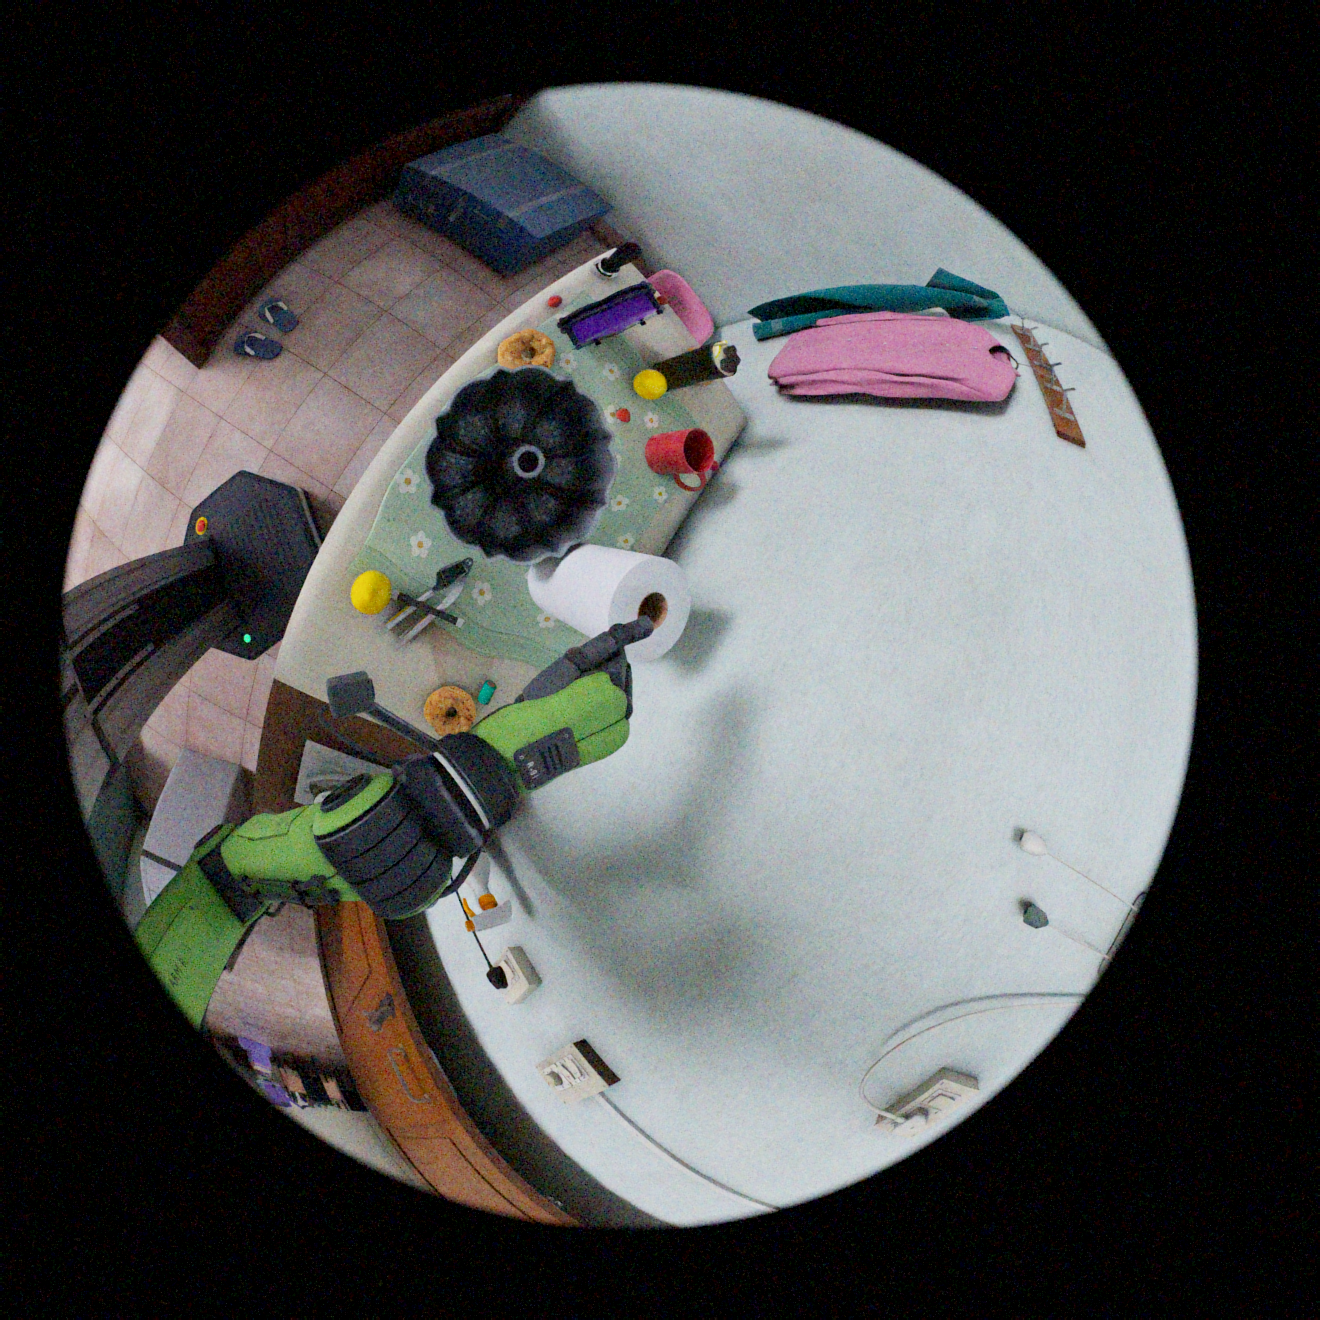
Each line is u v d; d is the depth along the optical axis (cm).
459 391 29.4
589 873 50.3
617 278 38.8
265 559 56.9
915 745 30.1
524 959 48.2
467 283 69.4
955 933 17.2
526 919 53.4
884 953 21.5
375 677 43.6
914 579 36.3
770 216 45.1
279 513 55.7
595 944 43.4
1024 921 10.2
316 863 12.2
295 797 37.7
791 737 40.6
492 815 17.6
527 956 49.2
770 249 61.5
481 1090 34.2
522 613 55.2
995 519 28.6
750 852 37.5
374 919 59.0
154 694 17.2
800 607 46.7
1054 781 15.7
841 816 32.7
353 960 56.5
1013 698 22.9
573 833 55.8
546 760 20.9
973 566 30.4
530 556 44.4
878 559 40.8
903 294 37.6
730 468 68.4
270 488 51.2
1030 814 16.8
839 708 38.0
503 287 77.6
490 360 36.4
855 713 36.4
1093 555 14.7
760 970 29.0
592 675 23.1
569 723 21.3
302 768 38.0
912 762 29.6
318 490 75.5
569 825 57.1
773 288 80.5
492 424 40.7
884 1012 16.9
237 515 46.5
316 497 75.9
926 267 29.2
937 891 21.3
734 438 69.2
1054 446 18.8
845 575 43.6
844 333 54.0
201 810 45.0
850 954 24.0
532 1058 35.9
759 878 35.3
